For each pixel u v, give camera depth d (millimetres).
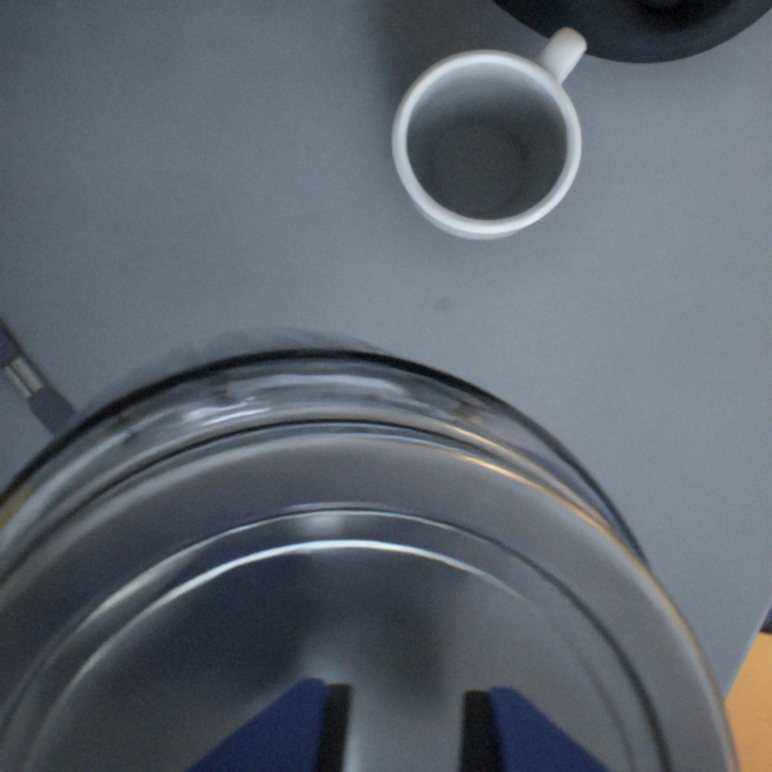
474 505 141
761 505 588
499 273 589
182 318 573
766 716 1475
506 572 143
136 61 584
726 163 605
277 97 588
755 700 1476
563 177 539
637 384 589
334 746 112
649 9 591
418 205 537
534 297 589
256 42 590
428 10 600
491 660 143
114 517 135
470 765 113
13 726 134
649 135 603
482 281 587
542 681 144
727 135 607
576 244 594
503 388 583
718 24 581
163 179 579
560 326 589
